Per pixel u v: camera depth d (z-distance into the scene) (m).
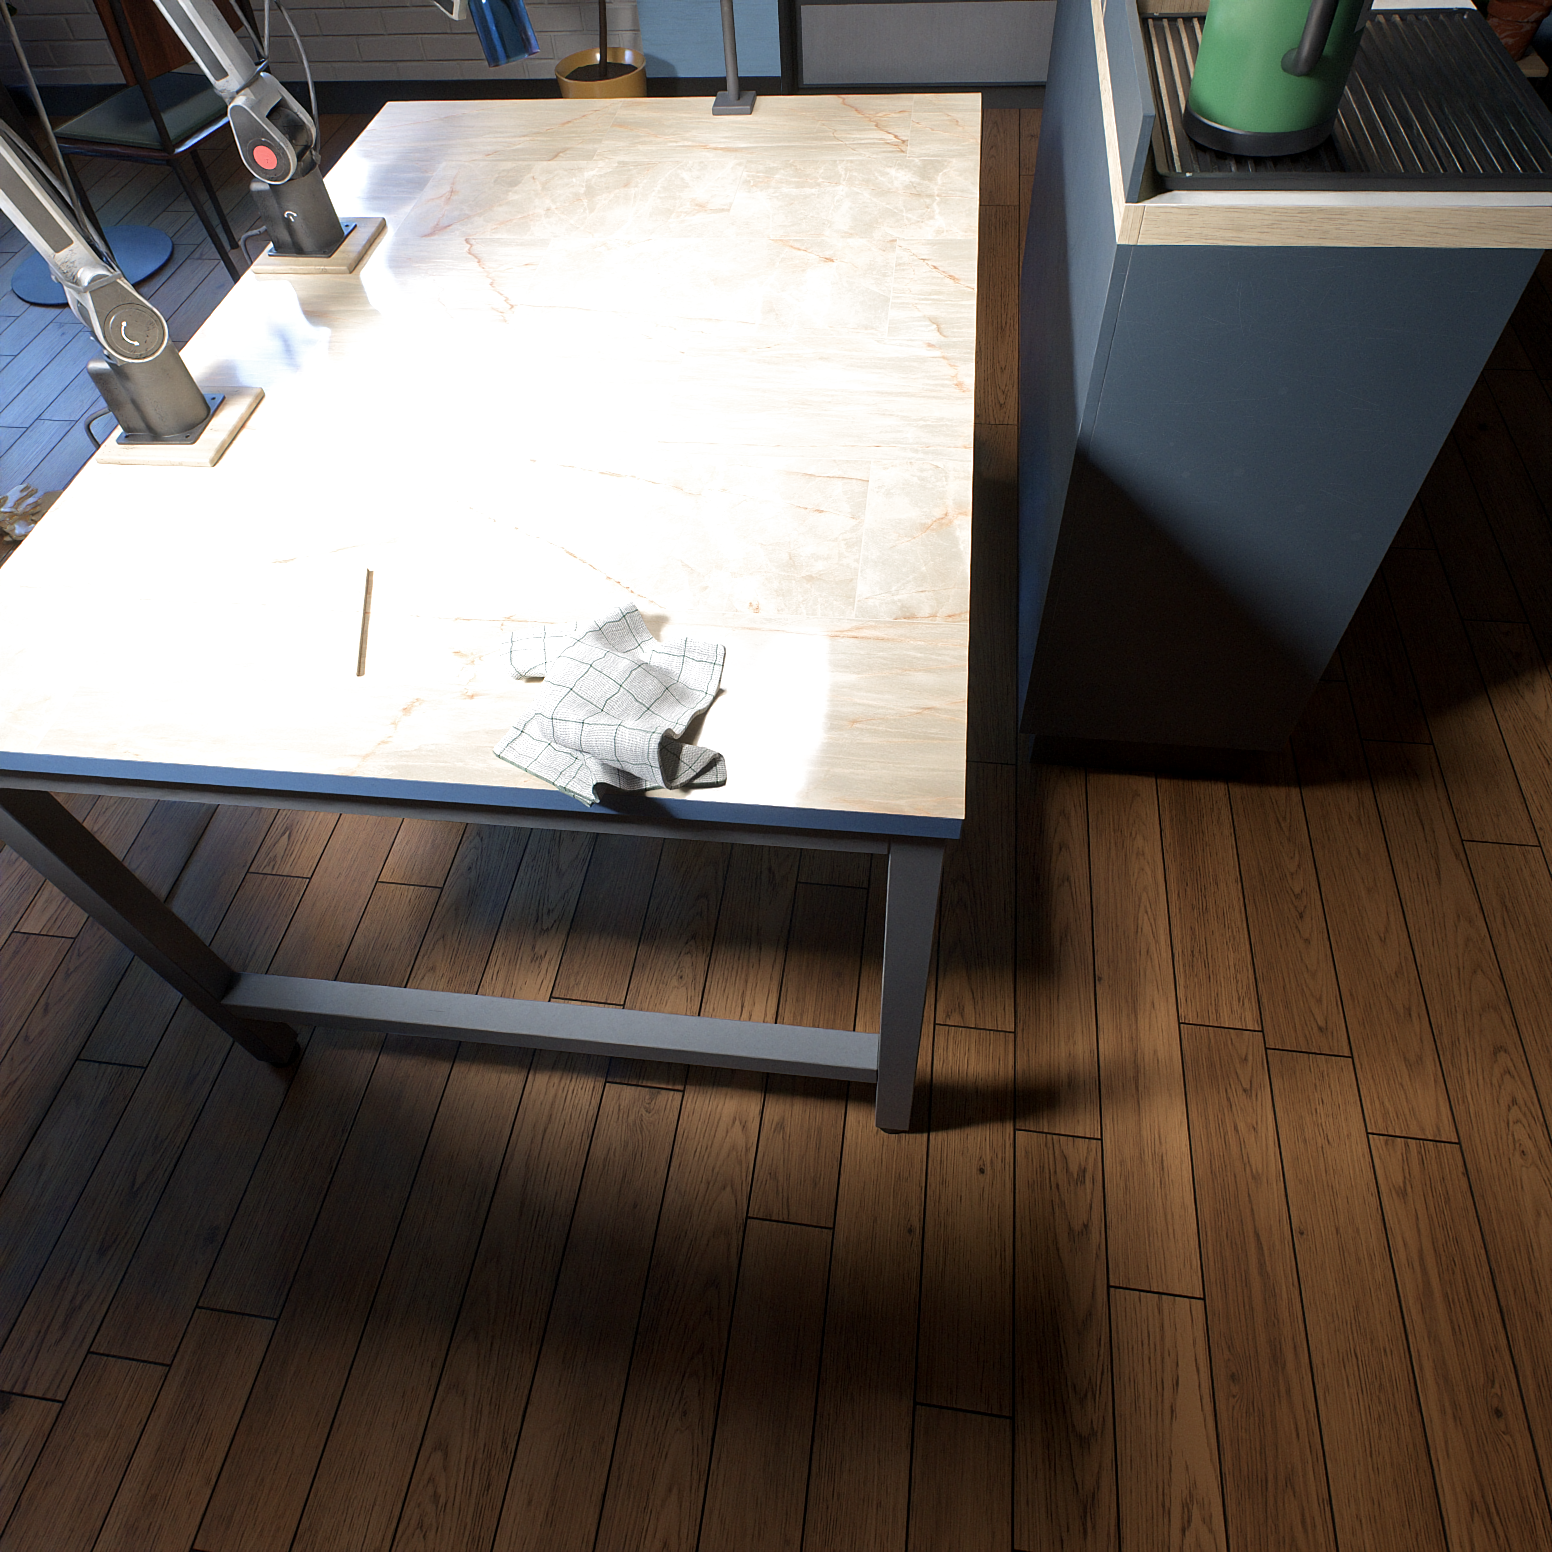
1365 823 1.659
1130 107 1.041
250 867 1.737
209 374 1.236
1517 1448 1.161
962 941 1.577
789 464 1.067
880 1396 1.227
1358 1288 1.265
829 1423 1.214
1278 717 1.569
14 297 2.973
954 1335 1.261
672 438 1.106
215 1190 1.419
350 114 3.623
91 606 1.000
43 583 1.024
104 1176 1.439
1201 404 1.187
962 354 1.168
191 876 1.733
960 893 1.627
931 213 1.368
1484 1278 1.264
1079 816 1.699
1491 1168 1.338
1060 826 1.690
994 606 1.998
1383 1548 1.116
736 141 1.535
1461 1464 1.156
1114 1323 1.259
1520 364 2.359
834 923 1.608
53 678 0.944
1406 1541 1.118
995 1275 1.298
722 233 1.369
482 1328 1.297
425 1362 1.278
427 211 1.458
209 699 0.916
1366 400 1.155
